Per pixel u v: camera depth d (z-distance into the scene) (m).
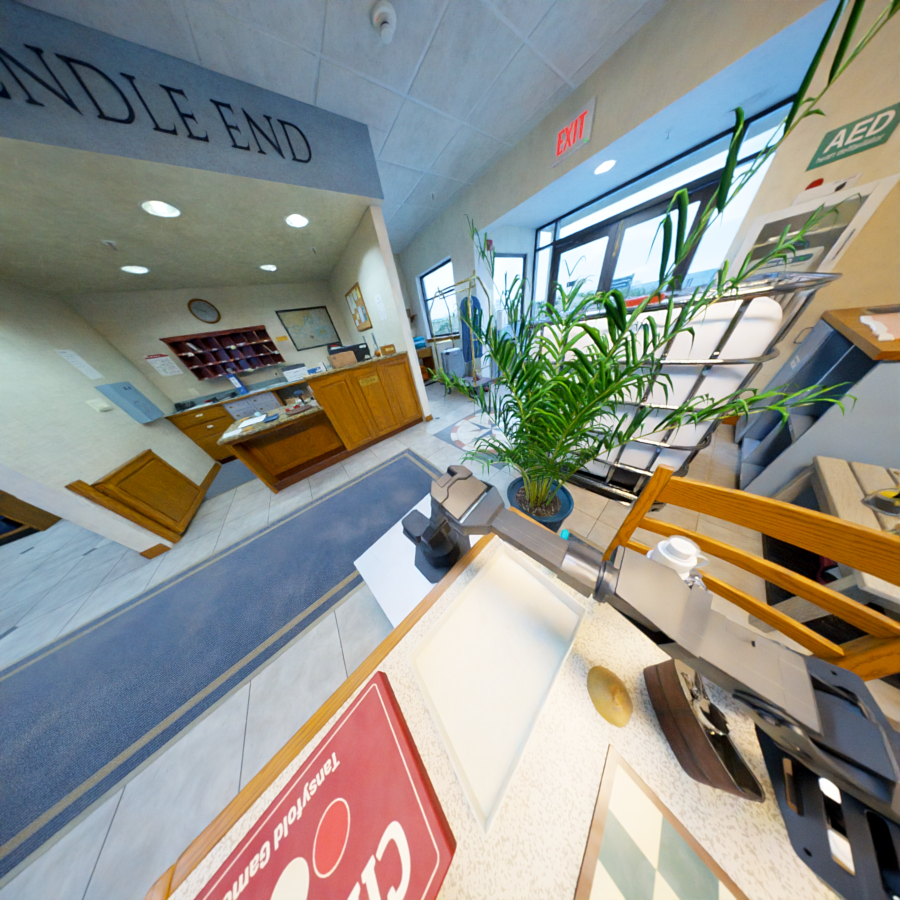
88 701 0.940
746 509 0.402
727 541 1.021
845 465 0.798
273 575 1.322
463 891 0.202
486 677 0.318
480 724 0.282
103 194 1.176
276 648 0.982
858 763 0.121
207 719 0.821
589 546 1.120
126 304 2.379
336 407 2.206
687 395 0.851
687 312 0.456
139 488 1.669
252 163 1.254
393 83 1.293
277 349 3.182
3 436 1.197
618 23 1.234
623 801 0.222
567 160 1.770
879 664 0.332
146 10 0.864
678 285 2.554
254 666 0.939
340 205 1.682
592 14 1.170
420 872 0.198
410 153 1.821
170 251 1.807
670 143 1.951
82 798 0.712
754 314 0.677
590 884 0.193
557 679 0.278
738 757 0.189
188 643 1.071
